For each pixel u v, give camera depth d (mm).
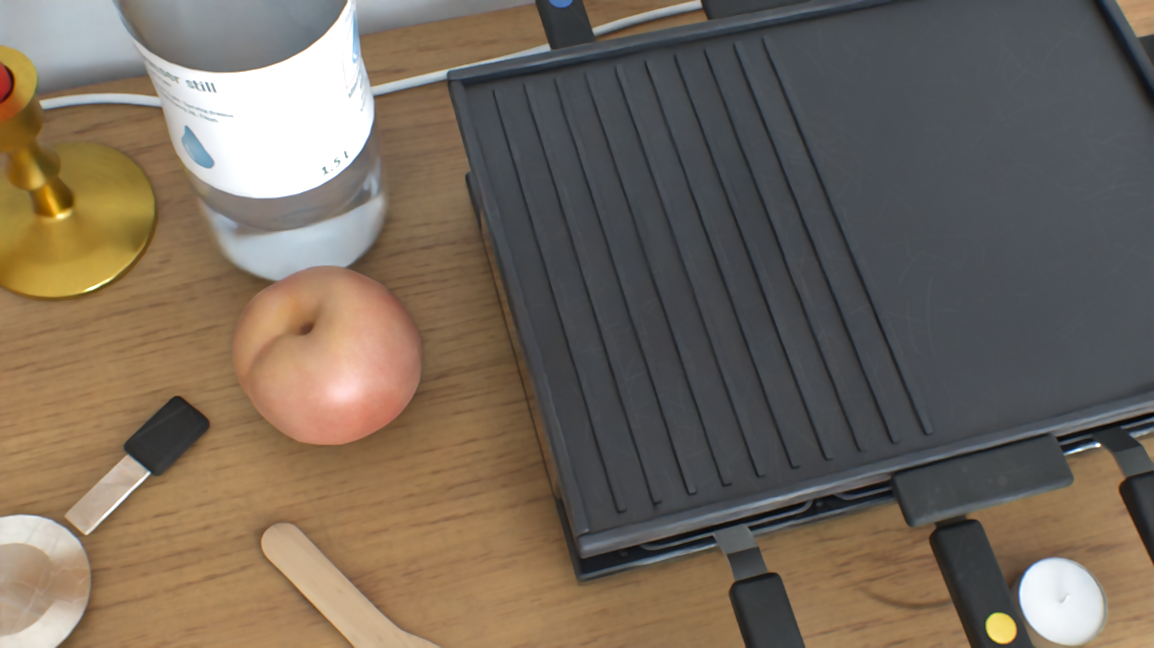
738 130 580
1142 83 605
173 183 656
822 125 586
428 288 637
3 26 646
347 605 563
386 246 646
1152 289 557
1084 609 568
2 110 540
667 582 579
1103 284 557
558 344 531
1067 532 599
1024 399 531
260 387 545
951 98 596
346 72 528
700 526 503
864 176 575
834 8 611
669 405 520
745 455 514
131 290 629
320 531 581
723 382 528
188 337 619
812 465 514
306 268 571
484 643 563
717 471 511
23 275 621
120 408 602
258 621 562
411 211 656
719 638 569
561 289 541
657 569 581
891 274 554
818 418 521
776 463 514
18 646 544
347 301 544
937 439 522
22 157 581
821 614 576
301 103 514
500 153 570
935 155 582
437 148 673
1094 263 561
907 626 576
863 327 542
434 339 625
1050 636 562
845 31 610
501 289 594
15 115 539
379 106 682
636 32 712
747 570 538
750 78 593
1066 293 554
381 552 578
